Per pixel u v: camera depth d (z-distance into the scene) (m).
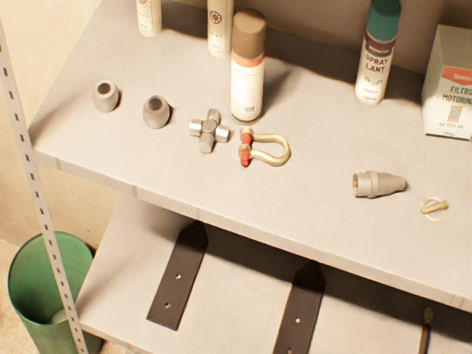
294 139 1.344
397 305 1.822
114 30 1.500
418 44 1.455
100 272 1.854
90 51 1.464
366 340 1.765
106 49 1.467
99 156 1.309
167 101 1.389
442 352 1.747
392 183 1.255
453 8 1.363
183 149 1.324
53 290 2.484
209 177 1.289
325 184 1.288
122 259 1.878
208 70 1.439
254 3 1.538
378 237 1.227
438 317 1.803
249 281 1.853
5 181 2.427
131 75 1.427
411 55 1.481
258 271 1.871
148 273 1.857
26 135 1.289
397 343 1.761
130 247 1.900
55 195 2.365
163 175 1.289
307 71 1.446
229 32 1.425
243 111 1.334
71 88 1.404
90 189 2.262
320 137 1.349
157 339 1.753
